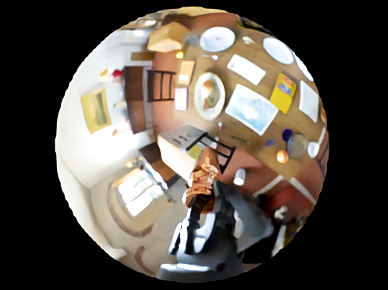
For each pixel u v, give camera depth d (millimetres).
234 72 343
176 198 2168
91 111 939
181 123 1920
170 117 2088
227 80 398
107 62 569
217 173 148
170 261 573
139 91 1579
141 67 1205
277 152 363
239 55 255
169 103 1879
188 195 104
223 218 57
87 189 1101
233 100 440
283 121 278
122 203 1695
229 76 376
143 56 1204
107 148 1793
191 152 720
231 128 535
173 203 2118
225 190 95
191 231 72
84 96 542
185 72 526
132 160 2609
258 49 149
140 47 932
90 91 659
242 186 1516
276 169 393
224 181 1820
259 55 176
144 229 1214
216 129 617
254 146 471
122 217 1285
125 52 751
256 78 281
